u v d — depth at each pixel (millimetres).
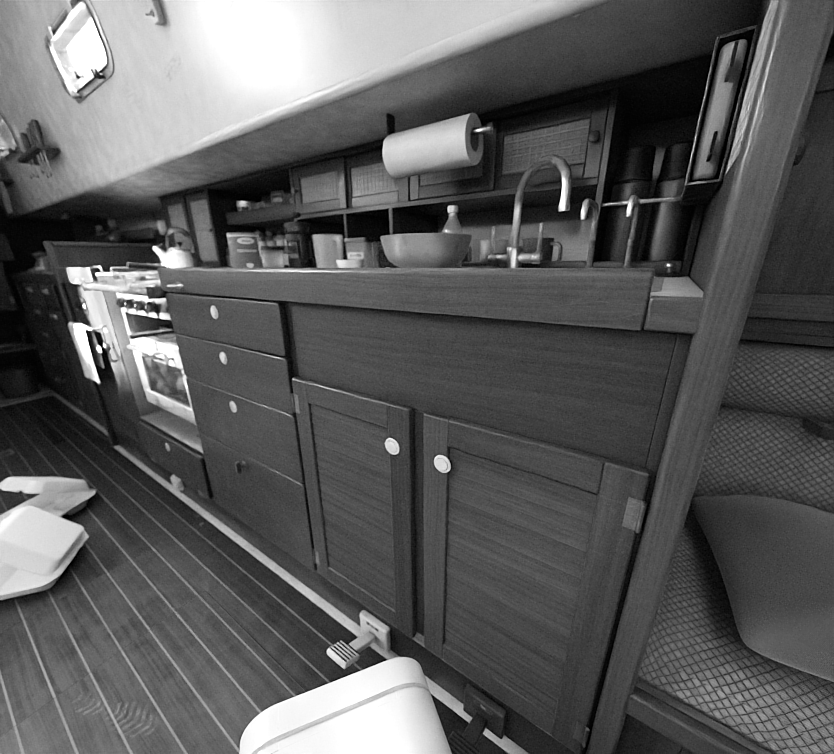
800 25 264
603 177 767
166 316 1172
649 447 423
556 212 1082
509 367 496
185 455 1308
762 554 508
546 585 549
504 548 578
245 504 1117
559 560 525
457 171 949
